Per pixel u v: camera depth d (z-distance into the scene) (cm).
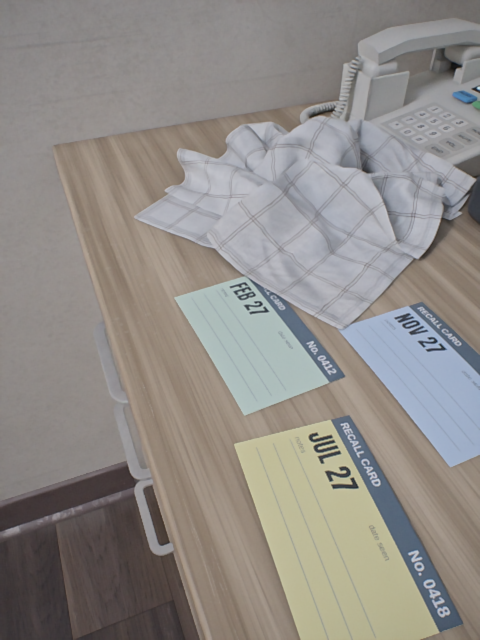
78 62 58.8
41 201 67.3
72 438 97.8
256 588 26.8
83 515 110.1
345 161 51.1
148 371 37.2
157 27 59.5
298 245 45.7
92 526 108.4
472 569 27.4
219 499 30.3
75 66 58.9
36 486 102.8
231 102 68.2
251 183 49.2
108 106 62.9
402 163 54.3
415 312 41.4
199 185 54.7
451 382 36.1
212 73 64.9
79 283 77.1
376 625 25.4
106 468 106.7
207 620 25.7
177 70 63.2
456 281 44.2
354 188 47.9
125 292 43.4
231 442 33.0
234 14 61.5
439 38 60.1
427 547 28.2
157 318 41.1
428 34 59.4
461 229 49.8
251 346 38.6
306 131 49.4
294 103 71.4
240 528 29.0
